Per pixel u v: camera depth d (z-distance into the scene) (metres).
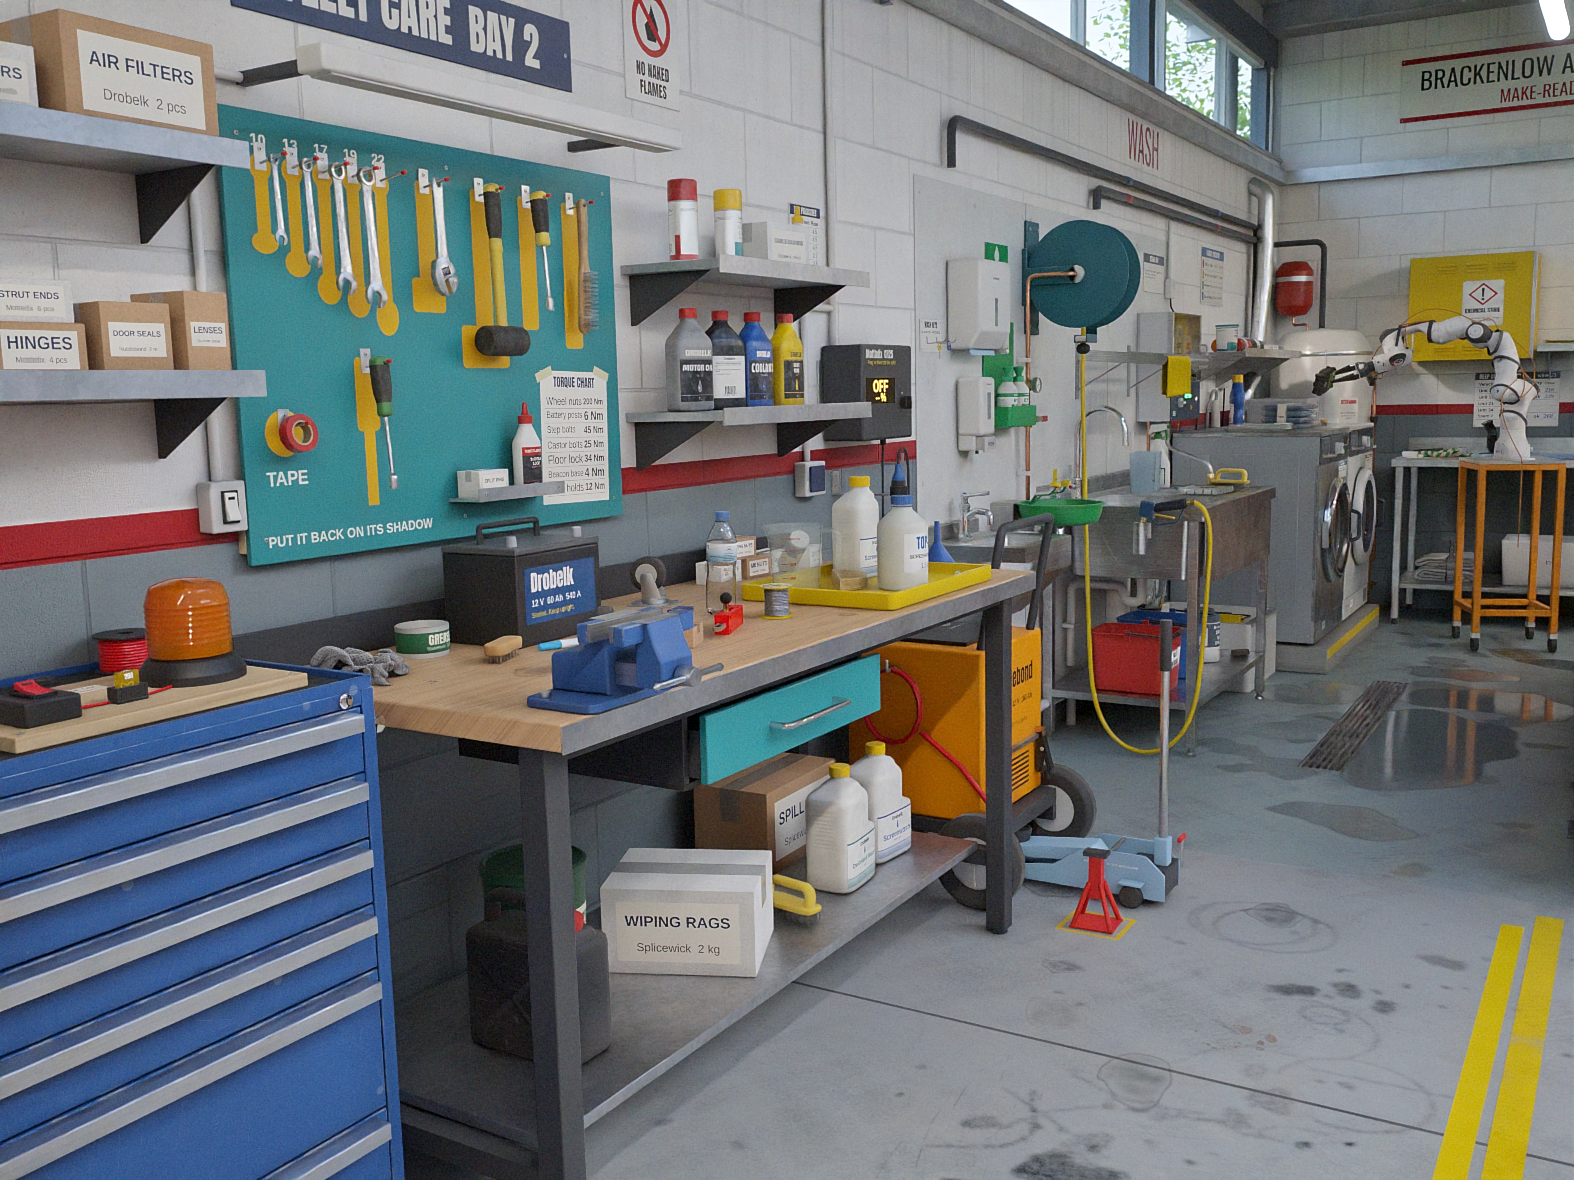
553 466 2.851
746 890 2.651
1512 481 7.799
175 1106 1.681
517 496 2.653
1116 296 4.807
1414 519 8.031
